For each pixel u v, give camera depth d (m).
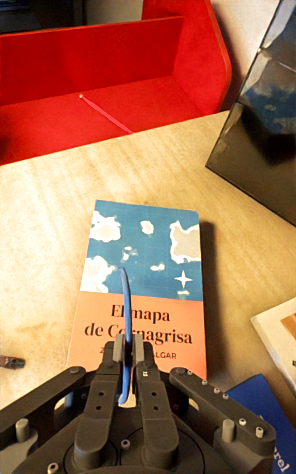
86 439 0.105
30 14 1.390
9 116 0.633
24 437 0.121
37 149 0.596
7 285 0.346
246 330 0.355
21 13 1.396
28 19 1.366
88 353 0.288
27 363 0.308
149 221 0.374
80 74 0.667
